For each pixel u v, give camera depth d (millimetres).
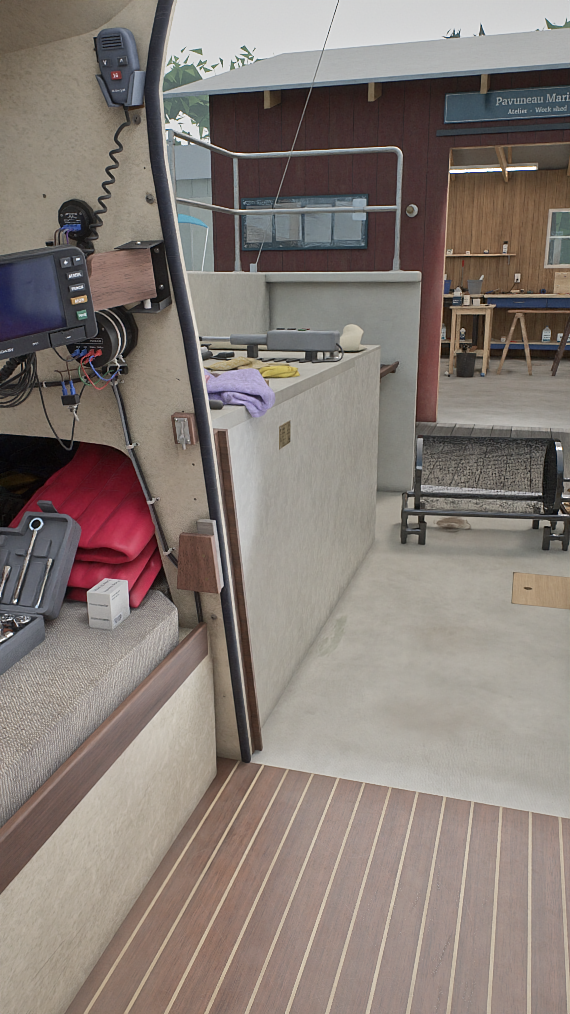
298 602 2312
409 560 3268
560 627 2636
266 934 1408
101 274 1284
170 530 1634
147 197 1306
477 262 11433
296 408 2127
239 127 6180
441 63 5950
